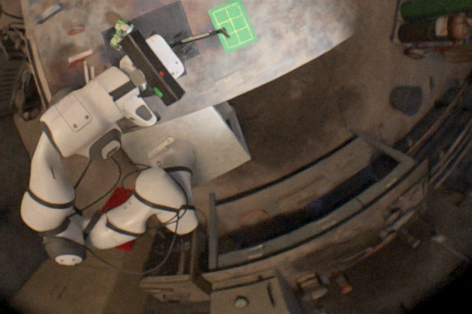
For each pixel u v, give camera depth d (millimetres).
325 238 571
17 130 1423
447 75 1583
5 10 1670
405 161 770
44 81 743
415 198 579
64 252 172
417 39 1383
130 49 291
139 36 303
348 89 1588
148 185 411
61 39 787
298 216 1099
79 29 770
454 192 462
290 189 1219
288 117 1547
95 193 1344
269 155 1479
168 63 415
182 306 437
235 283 460
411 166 699
